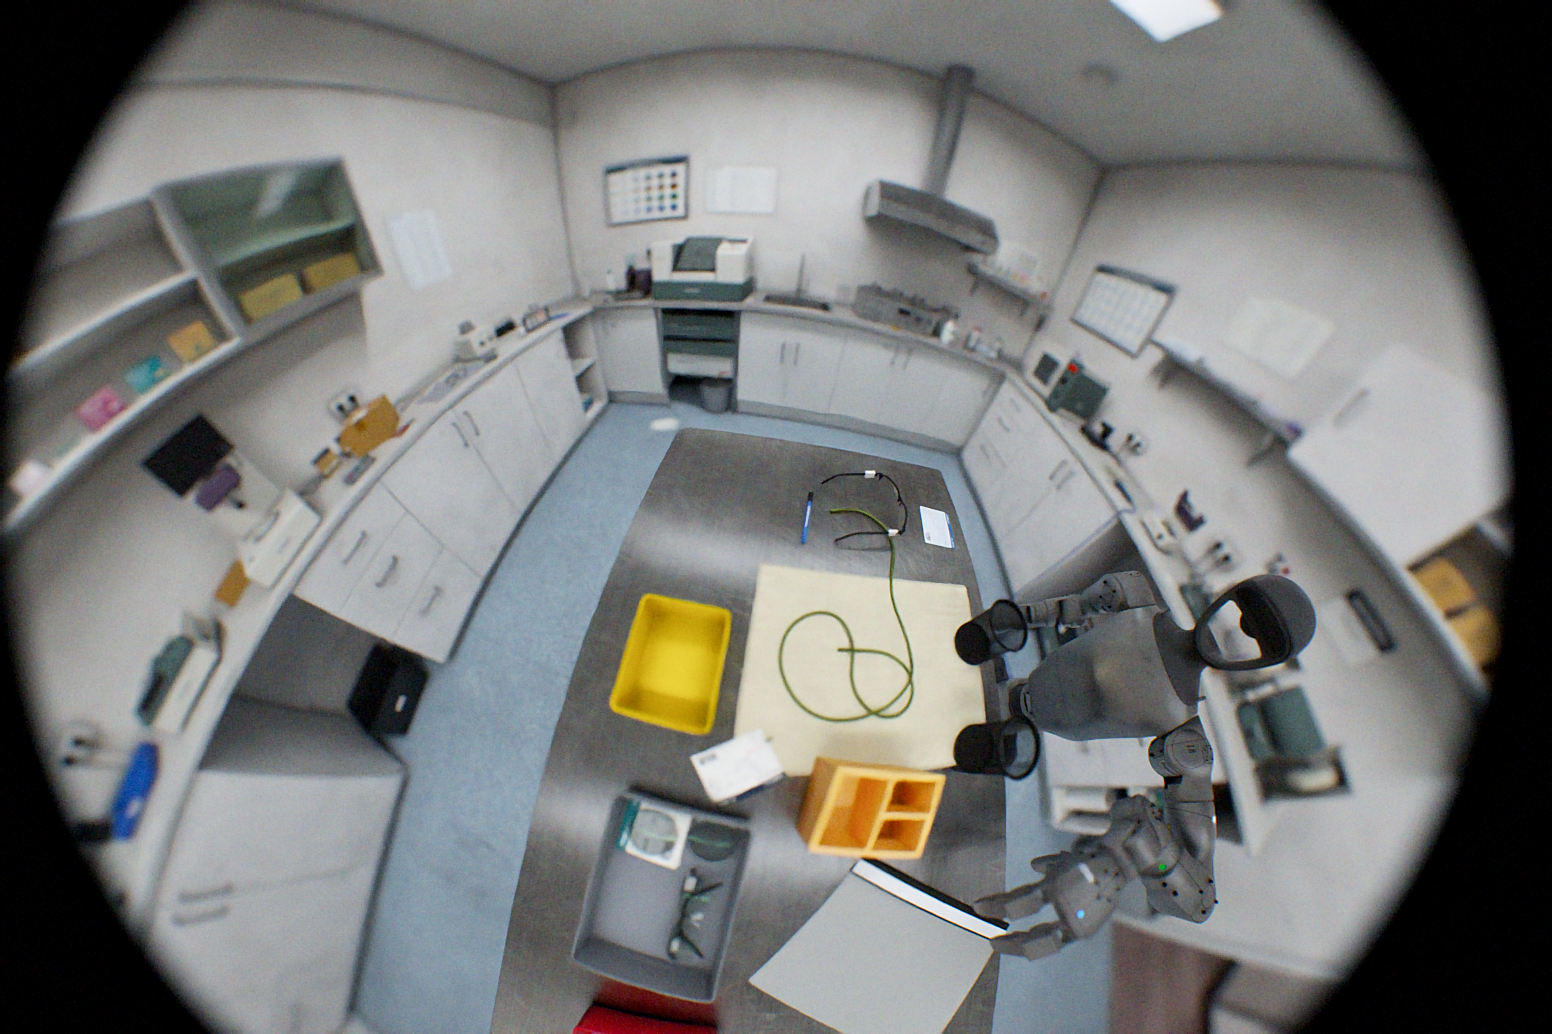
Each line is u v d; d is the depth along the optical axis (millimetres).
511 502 1347
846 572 494
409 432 674
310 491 426
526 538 1450
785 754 304
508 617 1140
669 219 1584
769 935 133
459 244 834
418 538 758
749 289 1810
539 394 1417
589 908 122
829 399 2085
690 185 1374
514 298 1423
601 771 262
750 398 2180
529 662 1026
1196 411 482
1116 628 240
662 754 291
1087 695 246
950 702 342
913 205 1052
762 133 1053
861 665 389
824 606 451
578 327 1722
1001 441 1621
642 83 733
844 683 371
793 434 2223
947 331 1543
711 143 1123
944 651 399
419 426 700
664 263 1463
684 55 598
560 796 225
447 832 409
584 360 1896
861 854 171
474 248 939
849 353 1785
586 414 2086
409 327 773
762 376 2025
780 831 233
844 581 481
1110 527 763
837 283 1868
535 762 749
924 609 450
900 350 1688
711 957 107
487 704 846
